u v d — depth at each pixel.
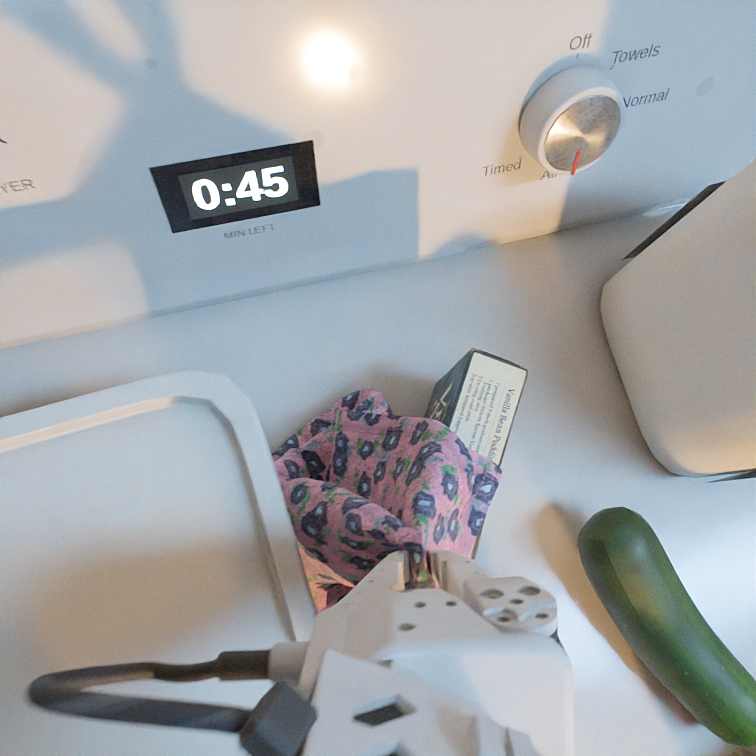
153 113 0.302
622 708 0.383
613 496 0.411
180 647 0.277
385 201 0.380
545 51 0.336
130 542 0.285
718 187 0.340
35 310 0.369
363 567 0.293
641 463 0.418
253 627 0.282
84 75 0.282
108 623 0.276
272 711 0.115
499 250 0.442
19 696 0.267
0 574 0.276
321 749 0.114
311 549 0.304
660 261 0.358
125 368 0.396
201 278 0.385
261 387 0.402
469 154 0.371
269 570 0.288
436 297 0.429
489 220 0.416
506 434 0.321
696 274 0.328
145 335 0.402
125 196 0.330
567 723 0.150
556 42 0.334
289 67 0.304
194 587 0.283
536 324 0.432
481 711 0.146
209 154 0.326
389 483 0.308
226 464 0.297
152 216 0.344
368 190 0.370
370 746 0.119
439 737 0.127
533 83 0.348
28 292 0.359
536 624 0.156
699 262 0.324
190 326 0.406
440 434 0.291
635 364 0.402
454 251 0.433
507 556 0.395
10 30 0.262
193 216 0.349
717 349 0.326
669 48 0.356
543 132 0.347
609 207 0.439
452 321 0.426
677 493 0.416
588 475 0.413
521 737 0.128
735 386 0.320
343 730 0.121
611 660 0.388
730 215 0.299
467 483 0.278
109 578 0.280
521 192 0.405
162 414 0.299
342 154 0.347
